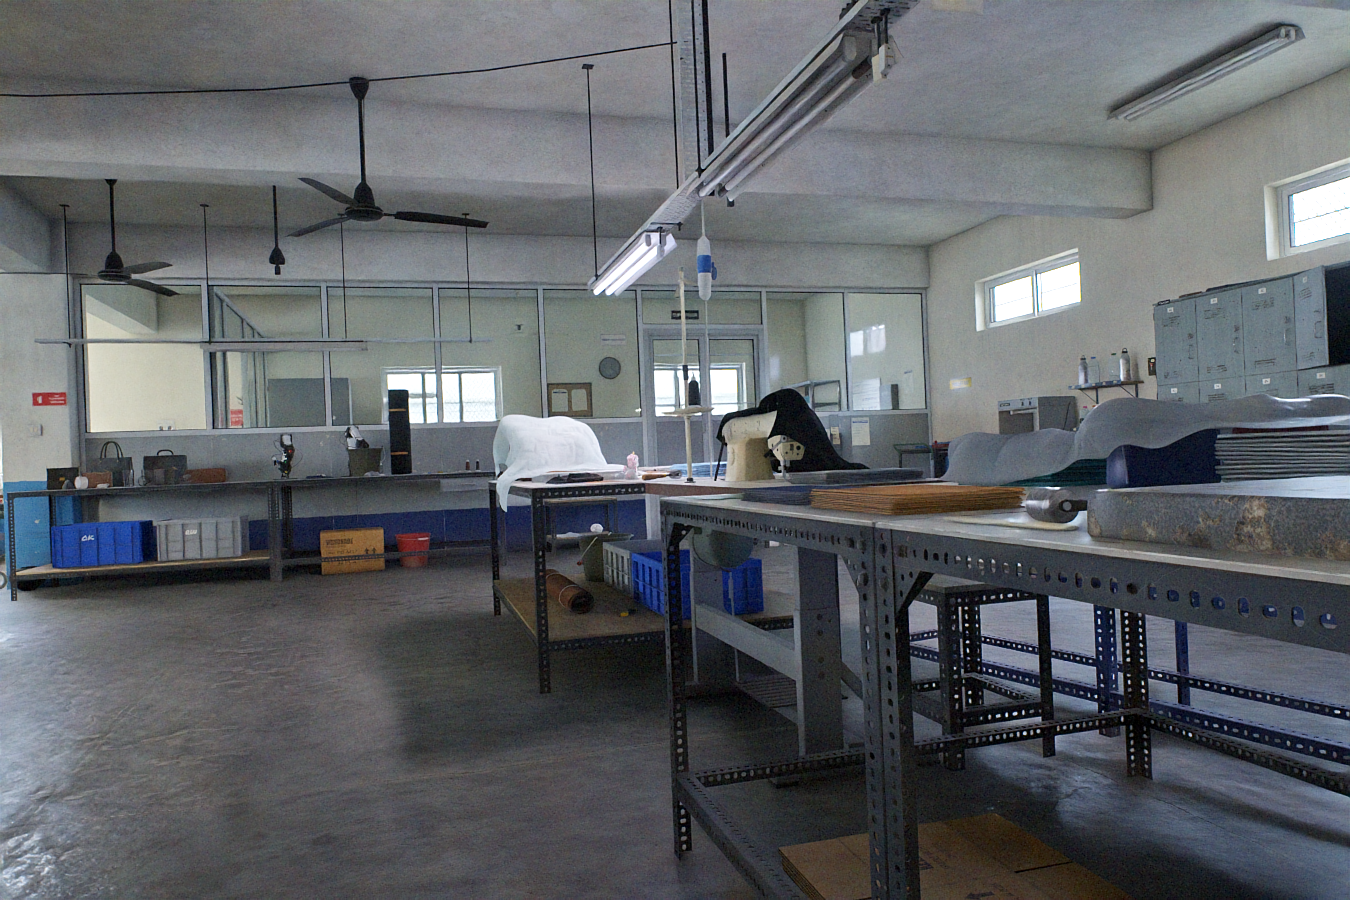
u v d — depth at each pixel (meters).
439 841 2.094
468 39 4.784
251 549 8.268
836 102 2.622
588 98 5.165
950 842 1.863
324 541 7.675
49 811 2.391
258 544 8.285
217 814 2.319
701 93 3.613
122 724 3.217
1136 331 7.331
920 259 10.129
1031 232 8.499
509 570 7.431
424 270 8.647
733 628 2.868
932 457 9.191
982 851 1.816
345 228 8.393
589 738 2.826
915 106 5.984
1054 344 8.259
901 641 1.079
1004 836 1.880
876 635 1.078
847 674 2.410
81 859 2.077
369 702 3.379
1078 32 5.002
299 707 3.349
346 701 3.408
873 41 2.303
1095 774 2.342
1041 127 6.483
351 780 2.533
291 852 2.067
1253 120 6.261
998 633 4.142
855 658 3.763
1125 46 5.205
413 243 8.623
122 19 4.427
